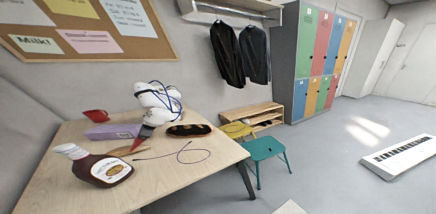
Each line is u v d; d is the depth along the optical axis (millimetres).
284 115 2296
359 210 1103
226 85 1655
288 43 1550
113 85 1075
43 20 772
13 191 492
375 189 1279
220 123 1886
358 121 2550
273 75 1980
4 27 719
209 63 1416
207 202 1118
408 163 1421
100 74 1006
